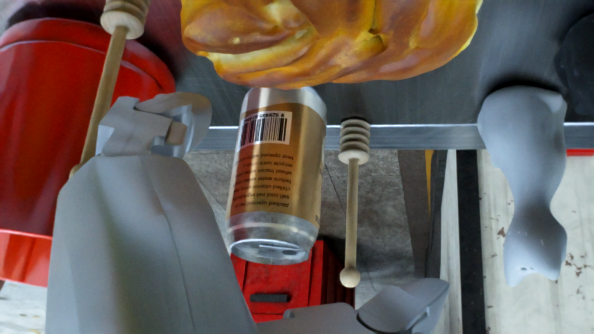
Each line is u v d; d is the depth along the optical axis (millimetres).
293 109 343
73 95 300
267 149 332
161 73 345
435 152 1990
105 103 269
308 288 3053
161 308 131
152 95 332
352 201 378
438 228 1839
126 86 318
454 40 258
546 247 308
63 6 319
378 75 277
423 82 355
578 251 1102
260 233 315
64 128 292
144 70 331
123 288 132
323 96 377
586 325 1044
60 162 285
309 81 289
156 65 341
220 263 147
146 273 135
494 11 296
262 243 328
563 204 1145
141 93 325
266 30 252
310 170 335
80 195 157
